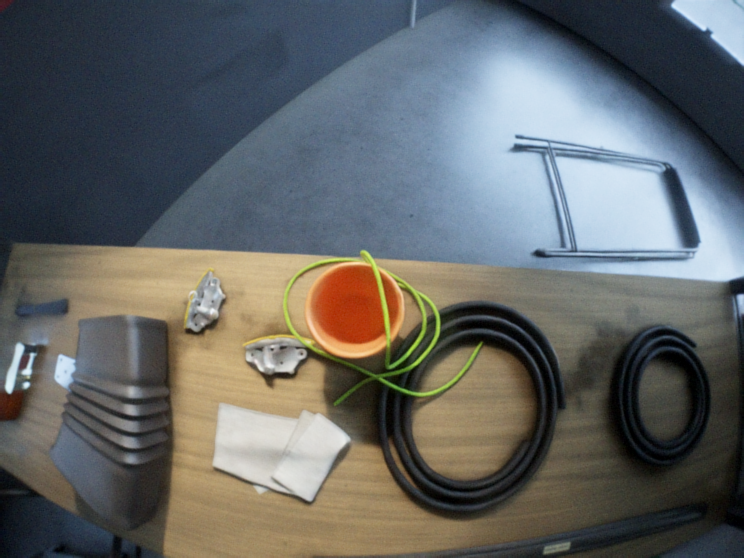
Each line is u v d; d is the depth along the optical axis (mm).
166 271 478
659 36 1245
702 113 1377
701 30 1000
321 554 353
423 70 1511
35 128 568
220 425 409
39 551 644
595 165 1345
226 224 1261
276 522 368
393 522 370
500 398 420
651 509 346
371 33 1479
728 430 372
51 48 467
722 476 344
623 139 1404
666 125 1462
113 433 310
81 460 292
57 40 466
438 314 440
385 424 402
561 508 364
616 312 452
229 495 378
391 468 381
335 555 353
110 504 278
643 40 1351
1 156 514
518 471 374
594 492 368
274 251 1224
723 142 1373
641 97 1524
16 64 410
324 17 1169
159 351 403
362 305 453
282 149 1364
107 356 337
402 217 1260
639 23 1281
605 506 358
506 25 1677
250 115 1315
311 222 1257
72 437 302
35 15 370
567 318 451
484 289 466
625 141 1401
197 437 403
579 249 1183
